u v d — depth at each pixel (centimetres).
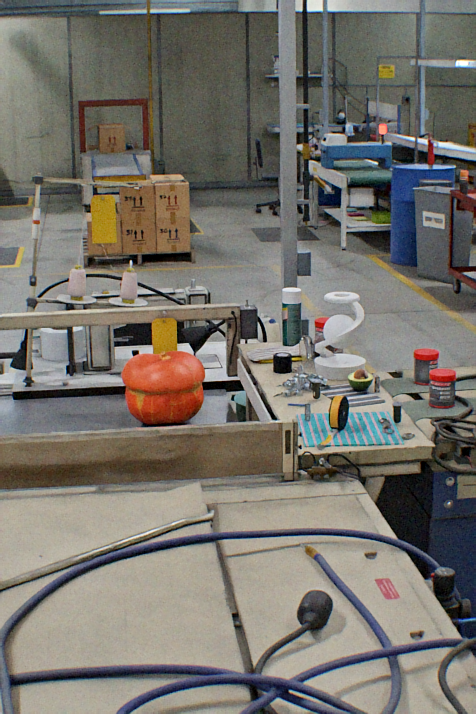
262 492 258.8
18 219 1329.8
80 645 184.2
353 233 1185.3
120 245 1016.8
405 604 204.2
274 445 262.2
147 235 1017.9
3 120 1518.4
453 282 892.4
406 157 1223.6
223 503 253.1
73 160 1545.0
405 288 913.3
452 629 194.9
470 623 296.2
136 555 218.3
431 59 1047.0
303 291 907.2
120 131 1356.4
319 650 189.0
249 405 371.0
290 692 168.7
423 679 178.7
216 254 1075.4
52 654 181.3
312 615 192.8
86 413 352.3
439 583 215.1
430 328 783.0
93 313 359.4
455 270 893.2
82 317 359.3
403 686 176.8
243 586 213.0
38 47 1499.8
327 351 333.9
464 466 284.2
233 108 1556.6
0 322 356.1
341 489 259.6
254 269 999.9
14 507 241.9
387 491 328.2
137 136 1548.8
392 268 996.1
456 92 1592.1
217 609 196.3
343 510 247.6
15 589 204.1
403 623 197.3
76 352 406.1
